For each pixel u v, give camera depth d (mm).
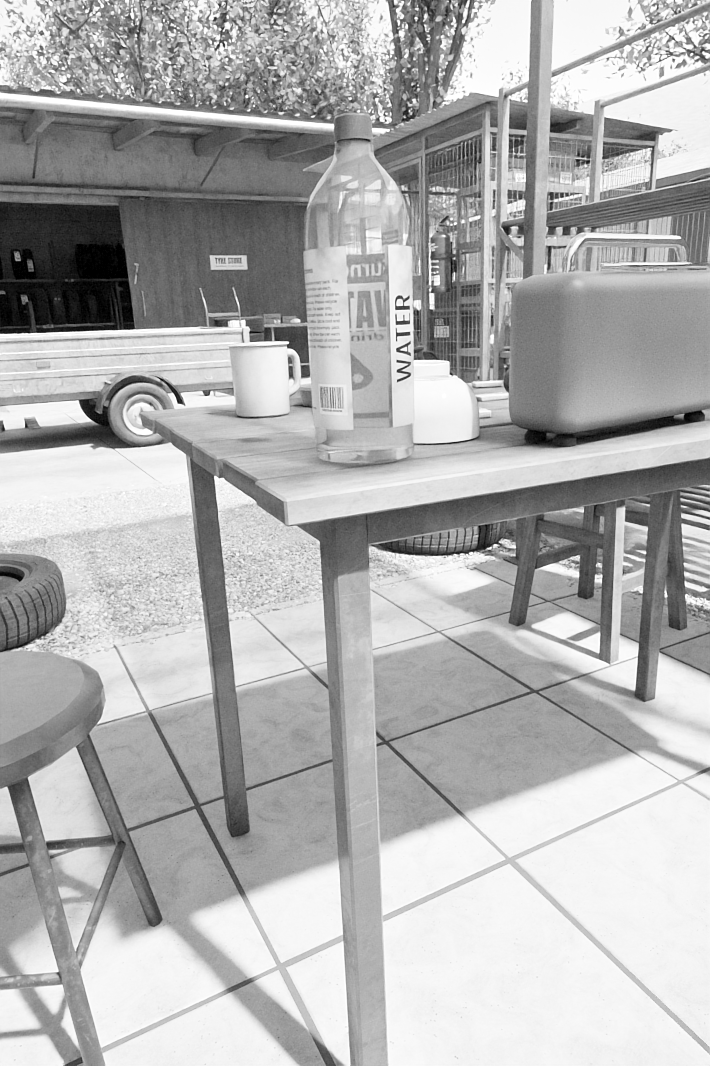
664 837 1249
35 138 8345
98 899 933
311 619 2198
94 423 6738
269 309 10486
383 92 25905
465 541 2697
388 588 2420
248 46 17713
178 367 5486
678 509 1940
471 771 1445
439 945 1056
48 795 1427
